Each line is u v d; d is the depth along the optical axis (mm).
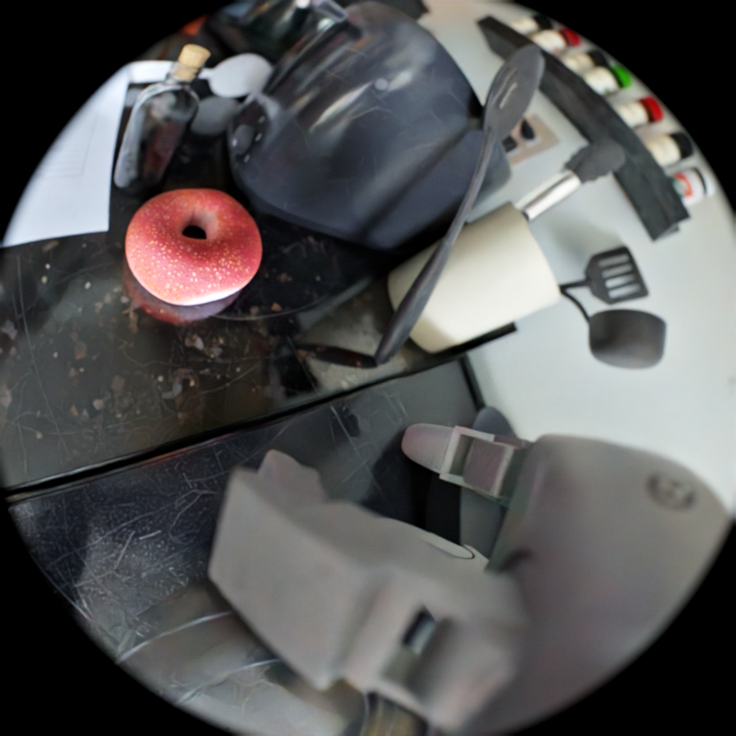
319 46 105
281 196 184
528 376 370
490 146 145
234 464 124
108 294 98
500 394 400
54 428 65
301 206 199
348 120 134
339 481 170
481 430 319
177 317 128
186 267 114
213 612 83
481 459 101
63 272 77
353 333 240
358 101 122
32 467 51
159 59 124
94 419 82
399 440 230
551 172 287
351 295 256
